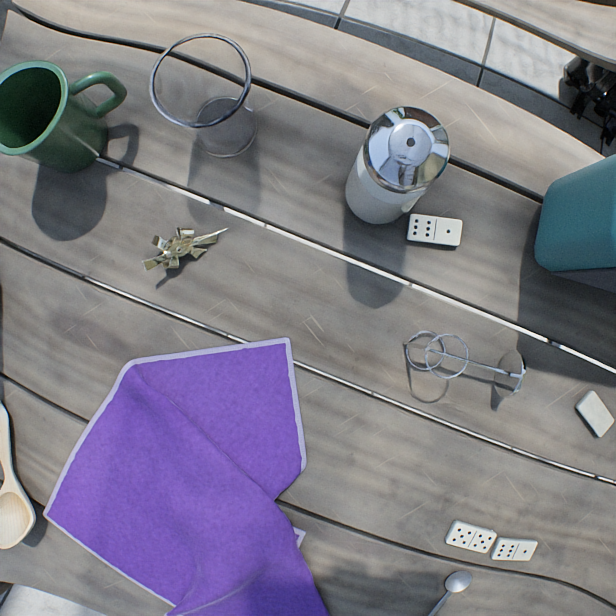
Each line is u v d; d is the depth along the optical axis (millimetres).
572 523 410
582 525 410
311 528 409
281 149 401
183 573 408
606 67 716
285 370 403
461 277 405
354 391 407
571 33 694
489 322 405
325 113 401
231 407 403
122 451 404
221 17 396
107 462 405
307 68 399
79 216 399
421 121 267
